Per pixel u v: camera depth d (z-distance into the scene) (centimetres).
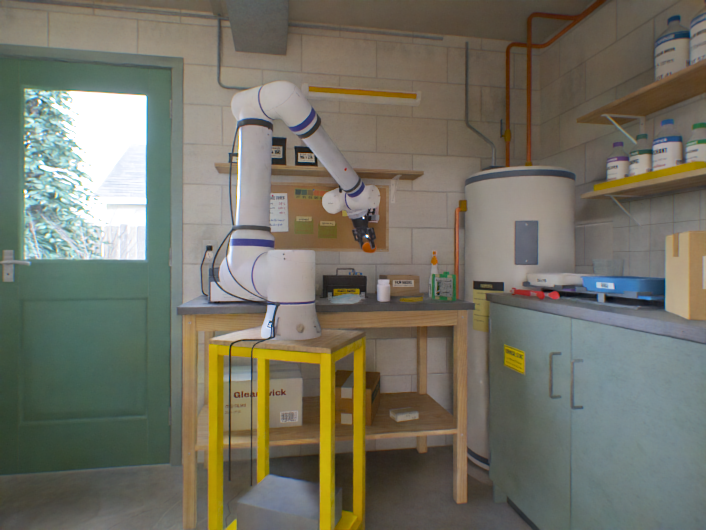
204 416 204.2
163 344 223.8
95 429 218.5
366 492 198.8
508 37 251.4
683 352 100.4
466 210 223.9
